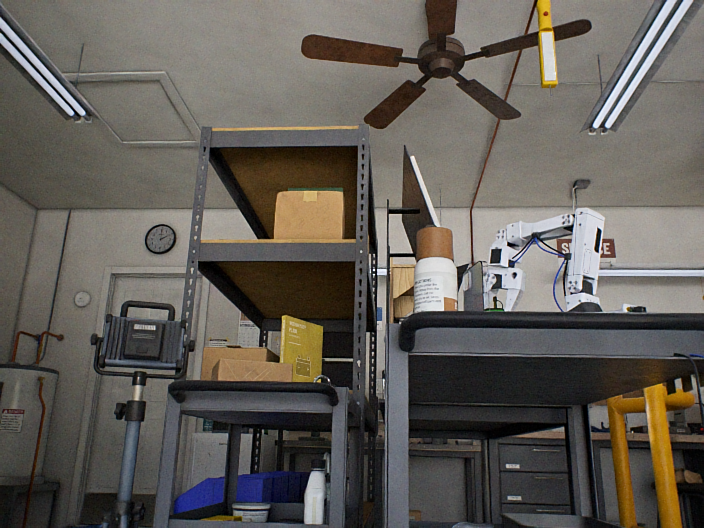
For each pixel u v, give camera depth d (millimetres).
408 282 2337
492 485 2891
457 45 2737
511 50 2723
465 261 5102
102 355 1405
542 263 5049
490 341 853
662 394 2707
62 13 3046
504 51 2729
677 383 4694
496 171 4573
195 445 4257
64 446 4893
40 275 5346
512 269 1128
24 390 4526
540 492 4013
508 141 4140
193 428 4845
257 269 2400
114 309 5259
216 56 3339
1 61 3438
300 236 2144
